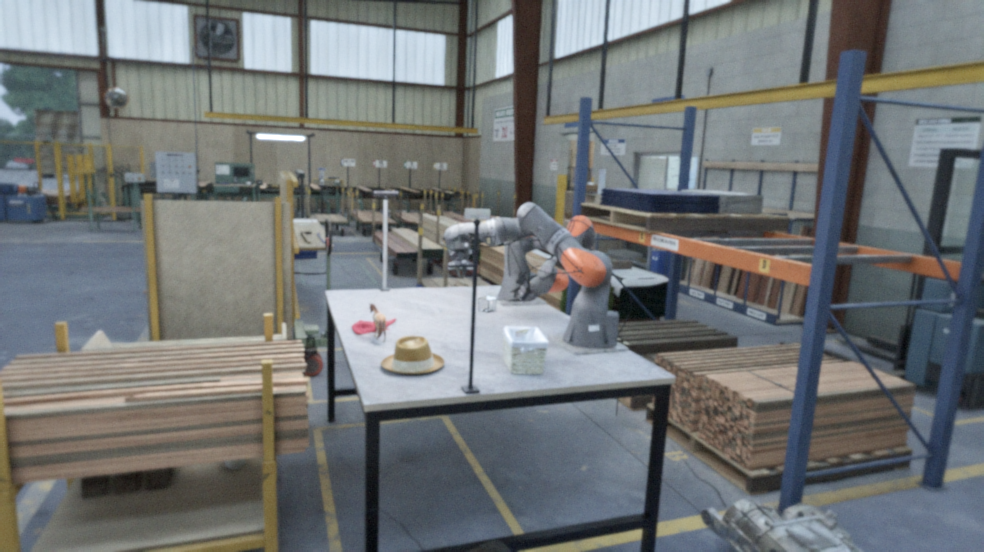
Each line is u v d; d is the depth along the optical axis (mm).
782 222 4586
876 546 2945
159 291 5187
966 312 3326
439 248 8793
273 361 2824
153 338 5193
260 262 5413
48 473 2278
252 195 15446
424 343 2531
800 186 7478
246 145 18502
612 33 11848
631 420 4283
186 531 2538
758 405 3305
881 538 3012
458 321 3326
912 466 3781
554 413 4345
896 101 2917
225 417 2453
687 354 4205
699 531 3004
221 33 17719
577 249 2894
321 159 19287
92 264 8951
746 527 2678
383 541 2817
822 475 3514
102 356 2790
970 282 3298
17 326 5819
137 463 2375
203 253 5246
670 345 4862
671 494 3333
